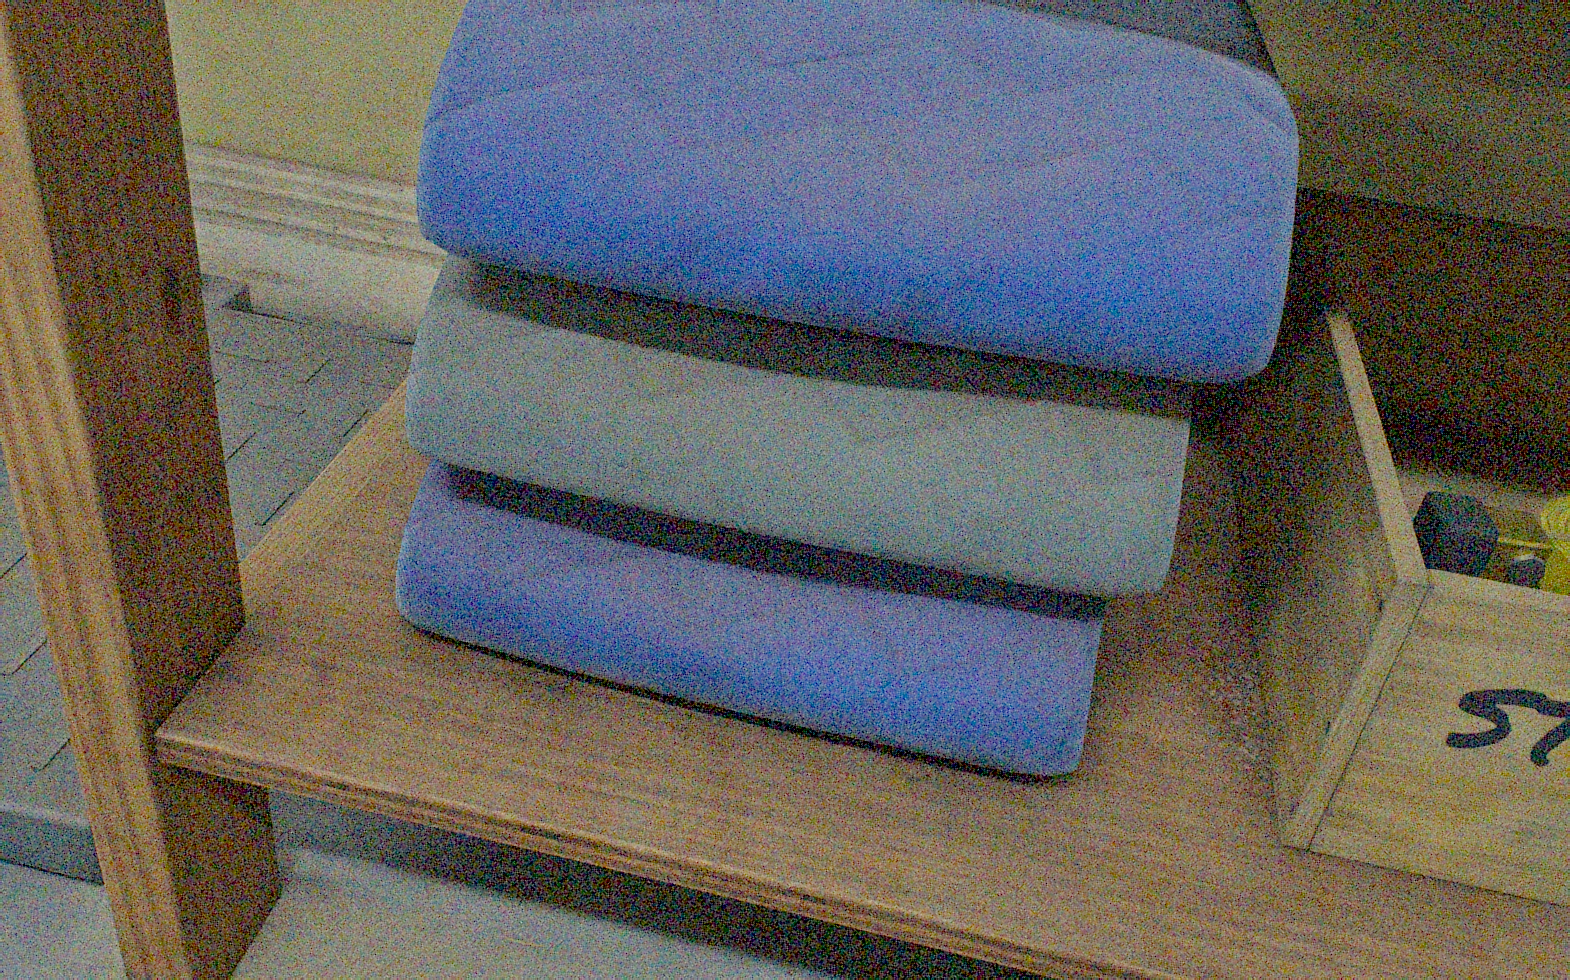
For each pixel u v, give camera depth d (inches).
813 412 22.82
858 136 20.80
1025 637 24.43
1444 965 23.58
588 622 25.42
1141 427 22.29
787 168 20.56
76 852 30.28
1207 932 23.58
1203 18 26.22
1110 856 24.69
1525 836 24.20
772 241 20.47
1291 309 32.61
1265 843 25.36
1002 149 20.54
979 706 24.44
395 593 28.29
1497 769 23.55
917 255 20.28
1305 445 29.01
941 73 21.22
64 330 20.09
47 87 18.65
